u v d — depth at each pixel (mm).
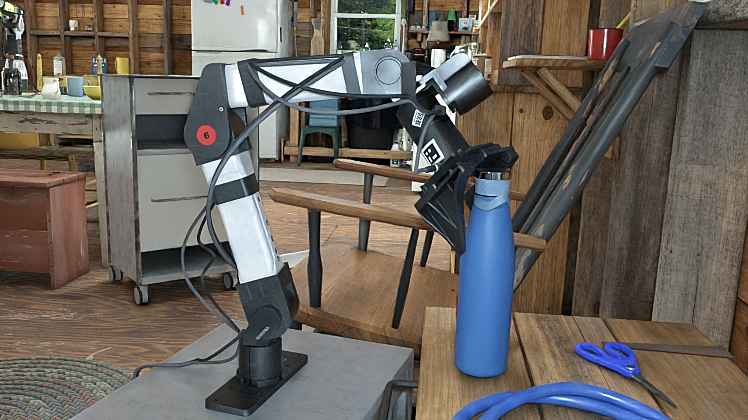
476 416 774
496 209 836
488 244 837
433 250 3613
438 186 832
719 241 1369
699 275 1387
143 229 2558
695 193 1356
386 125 6911
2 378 1974
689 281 1391
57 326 2395
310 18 7372
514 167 2377
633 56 1473
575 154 1479
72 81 3446
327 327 1298
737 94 1312
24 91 3425
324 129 6691
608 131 1145
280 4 6752
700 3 1084
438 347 970
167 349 2226
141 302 2616
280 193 1246
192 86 2572
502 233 839
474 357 865
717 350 985
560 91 1777
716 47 1299
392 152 6830
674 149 1369
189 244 2679
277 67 887
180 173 2605
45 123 3032
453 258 3077
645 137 1774
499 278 843
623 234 1829
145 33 7757
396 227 4139
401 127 7488
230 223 935
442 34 6899
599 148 1154
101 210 3067
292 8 7282
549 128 2337
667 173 1785
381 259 1714
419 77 5131
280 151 7073
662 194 1797
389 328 1294
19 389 1917
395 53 859
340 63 856
